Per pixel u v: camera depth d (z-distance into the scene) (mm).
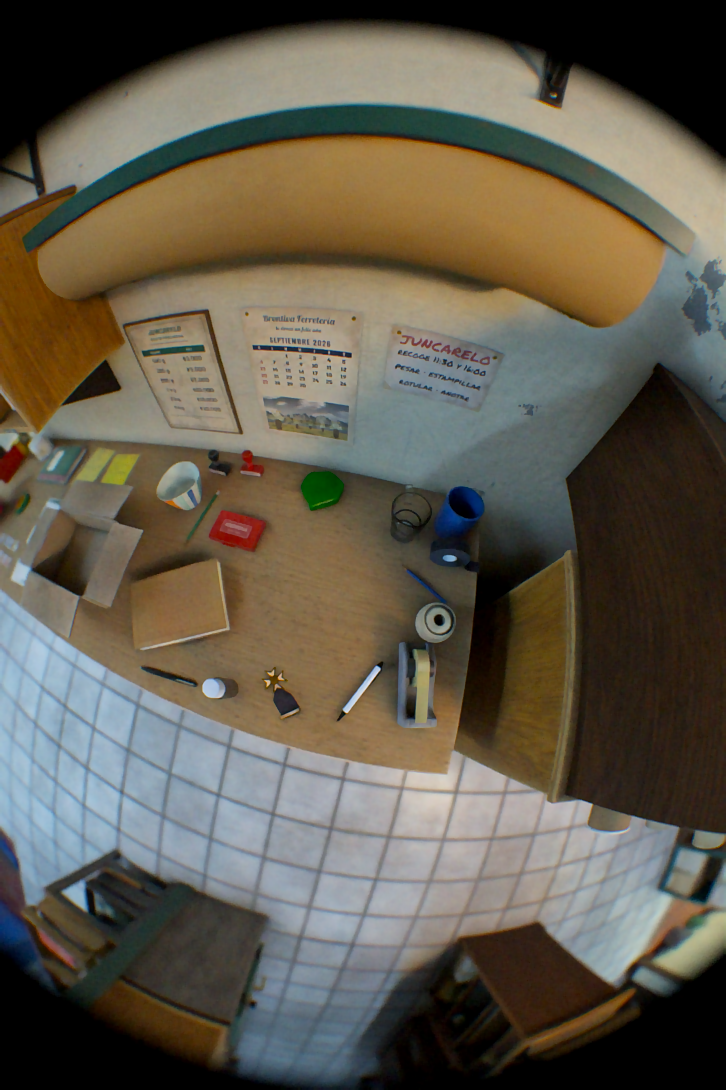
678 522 244
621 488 367
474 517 620
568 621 433
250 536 612
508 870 922
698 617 193
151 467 695
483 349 365
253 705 492
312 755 1199
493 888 871
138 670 489
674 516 252
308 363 455
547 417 438
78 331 285
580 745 321
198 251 161
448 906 831
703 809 87
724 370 179
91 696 1154
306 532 643
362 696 515
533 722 448
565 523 681
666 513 267
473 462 594
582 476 484
